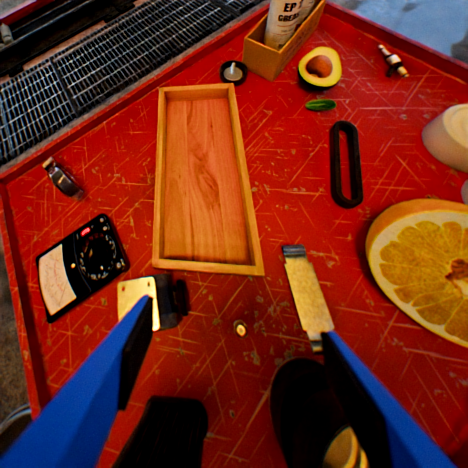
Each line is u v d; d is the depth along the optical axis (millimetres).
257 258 353
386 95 498
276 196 437
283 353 332
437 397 289
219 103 553
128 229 456
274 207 429
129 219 465
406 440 50
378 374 306
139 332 79
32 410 330
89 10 2082
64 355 375
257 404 312
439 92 481
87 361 64
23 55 1949
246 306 365
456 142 381
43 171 558
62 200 511
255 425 304
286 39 534
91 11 2098
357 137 442
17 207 523
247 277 383
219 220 424
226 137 505
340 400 71
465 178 398
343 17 616
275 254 392
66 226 481
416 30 1397
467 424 275
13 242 469
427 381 296
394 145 445
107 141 568
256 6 1769
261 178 459
